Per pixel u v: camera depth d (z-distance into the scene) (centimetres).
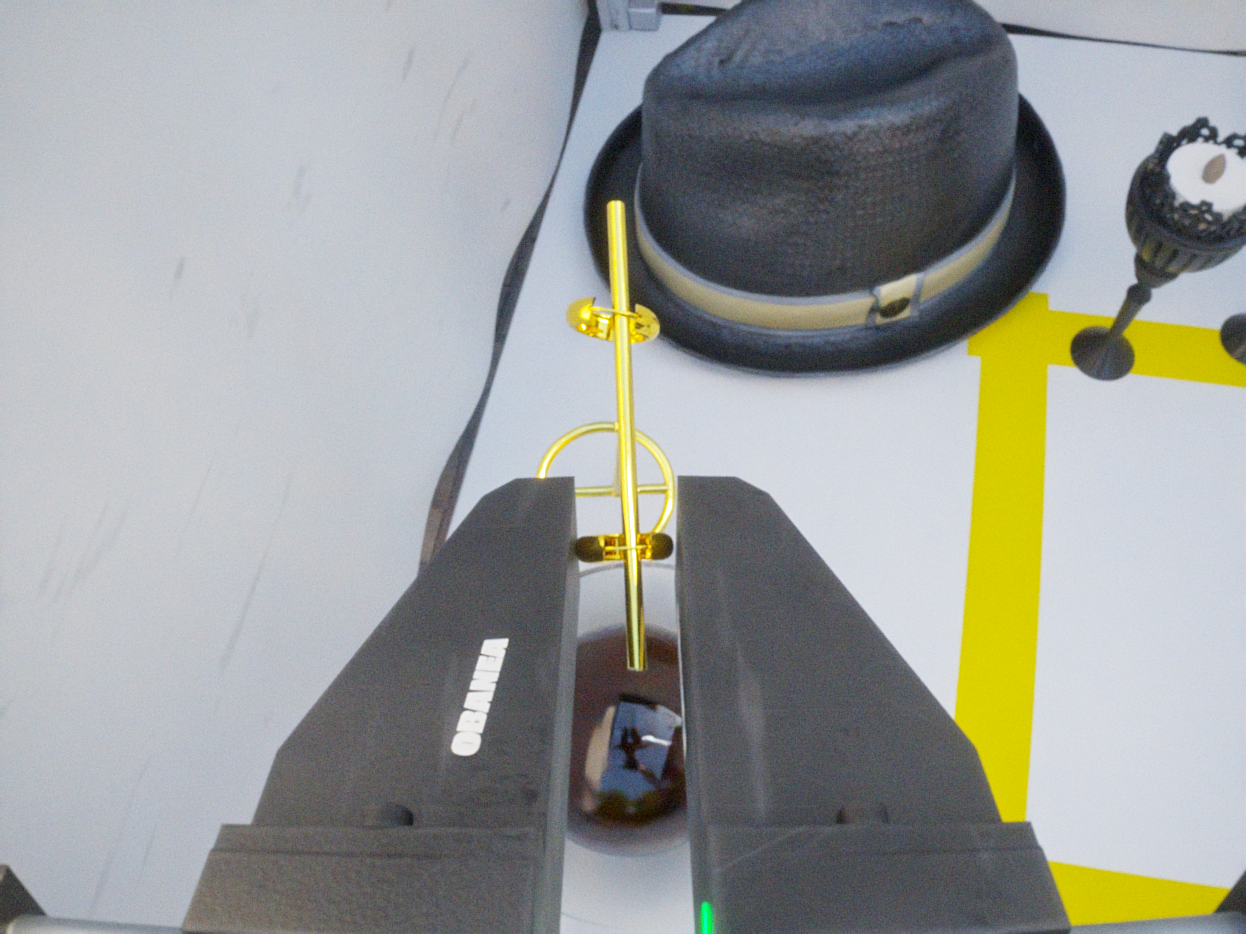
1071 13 54.5
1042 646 40.7
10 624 21.7
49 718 23.6
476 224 48.2
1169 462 43.4
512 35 47.0
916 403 46.6
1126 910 35.6
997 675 40.4
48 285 21.1
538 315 52.1
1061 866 36.7
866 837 9.0
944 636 41.5
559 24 54.7
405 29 37.3
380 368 40.3
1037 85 54.4
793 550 13.7
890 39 43.6
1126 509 42.7
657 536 14.9
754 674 11.7
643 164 47.1
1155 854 36.3
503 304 157.2
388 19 35.6
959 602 42.1
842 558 43.7
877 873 8.6
